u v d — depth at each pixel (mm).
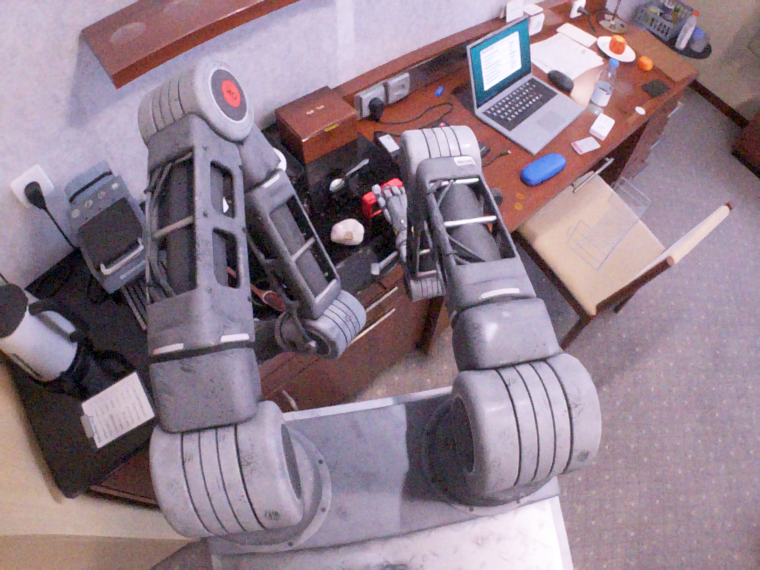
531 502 528
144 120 448
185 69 441
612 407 1747
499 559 526
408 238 832
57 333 836
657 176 2358
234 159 467
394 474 546
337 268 1041
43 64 700
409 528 514
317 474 505
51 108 774
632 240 1569
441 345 1876
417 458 556
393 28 1285
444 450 483
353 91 1302
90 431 834
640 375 1811
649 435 1683
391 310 1194
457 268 483
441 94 1488
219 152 446
